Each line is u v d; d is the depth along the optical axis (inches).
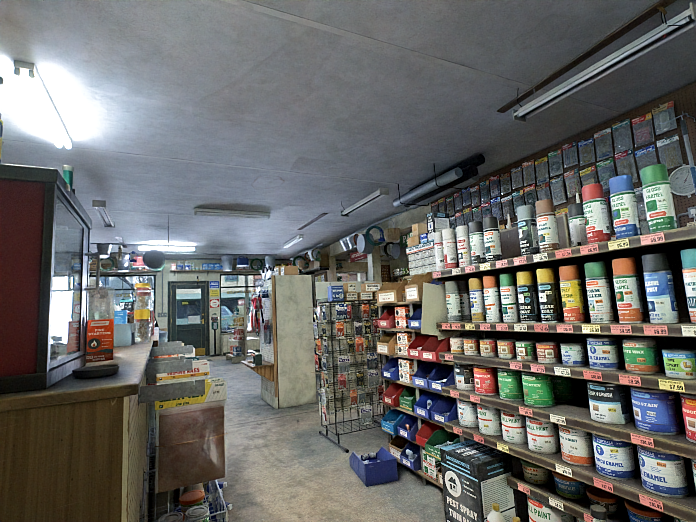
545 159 174.07
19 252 28.87
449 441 87.91
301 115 135.08
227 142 152.85
